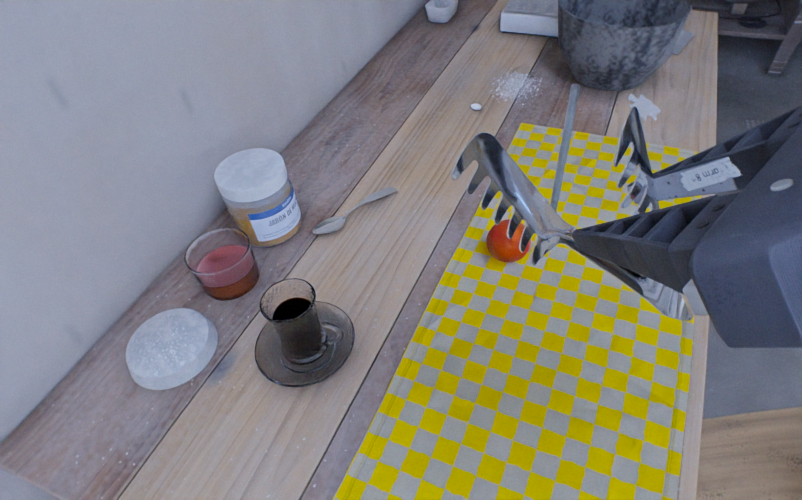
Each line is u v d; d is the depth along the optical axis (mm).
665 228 186
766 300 125
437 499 478
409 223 744
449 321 616
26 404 572
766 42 2781
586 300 622
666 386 537
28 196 519
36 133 511
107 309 650
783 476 538
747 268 125
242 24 746
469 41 1140
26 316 548
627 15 1000
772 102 2369
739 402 1378
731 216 141
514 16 1118
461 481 487
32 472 525
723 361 1470
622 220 216
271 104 853
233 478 507
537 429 516
